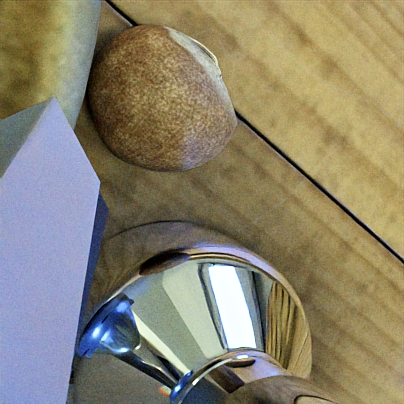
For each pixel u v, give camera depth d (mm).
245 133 203
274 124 206
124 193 193
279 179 210
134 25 186
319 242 221
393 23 214
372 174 223
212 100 167
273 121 205
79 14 83
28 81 85
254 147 205
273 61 201
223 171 203
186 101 165
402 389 247
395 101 220
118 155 175
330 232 221
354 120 216
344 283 228
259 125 204
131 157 172
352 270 228
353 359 236
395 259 234
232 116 173
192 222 202
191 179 199
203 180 201
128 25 183
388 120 221
